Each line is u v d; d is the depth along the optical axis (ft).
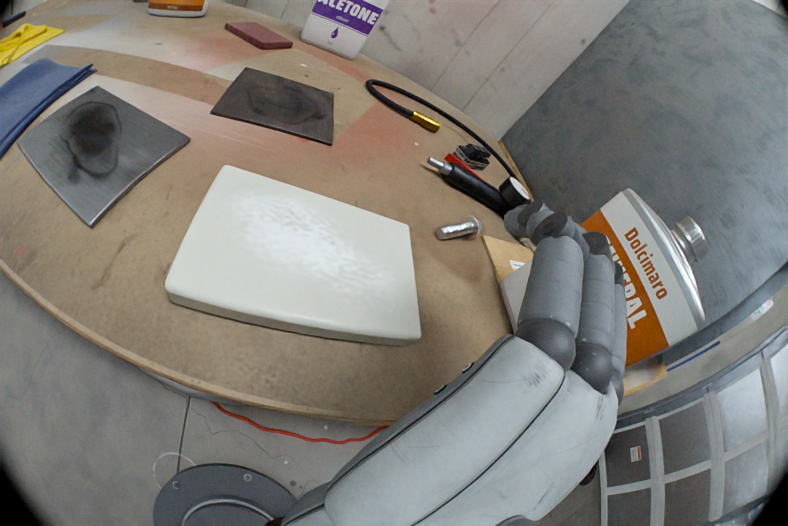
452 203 0.977
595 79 1.337
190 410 1.934
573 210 1.348
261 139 0.644
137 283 0.305
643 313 0.401
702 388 2.804
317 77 1.048
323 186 0.668
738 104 0.402
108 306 0.254
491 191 1.071
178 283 0.302
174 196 0.422
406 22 1.506
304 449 2.347
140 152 0.396
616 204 0.503
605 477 3.874
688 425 2.686
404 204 0.809
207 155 0.518
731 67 0.379
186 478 1.378
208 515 1.116
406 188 0.867
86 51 0.372
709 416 2.255
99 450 0.959
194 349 0.315
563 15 1.291
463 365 0.573
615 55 1.171
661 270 0.382
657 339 0.358
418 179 0.945
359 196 0.720
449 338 0.599
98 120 0.343
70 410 0.941
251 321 0.376
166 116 0.497
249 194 0.455
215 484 1.511
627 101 1.087
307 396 0.373
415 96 1.502
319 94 0.928
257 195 0.464
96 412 1.189
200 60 0.696
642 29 0.925
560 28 1.382
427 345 0.556
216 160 0.526
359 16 1.189
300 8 1.380
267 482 1.810
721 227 0.542
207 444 1.821
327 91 1.006
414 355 0.525
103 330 0.231
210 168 0.506
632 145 1.043
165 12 0.726
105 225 0.302
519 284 0.721
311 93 0.902
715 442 1.706
